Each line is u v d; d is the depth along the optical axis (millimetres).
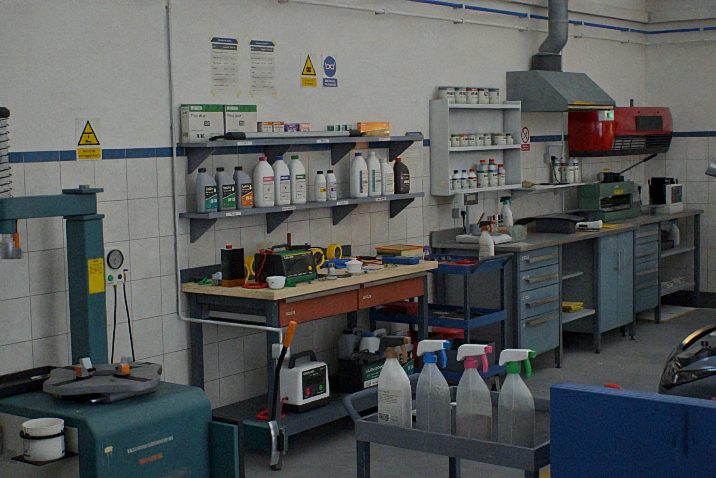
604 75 9879
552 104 8316
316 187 6586
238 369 6303
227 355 6228
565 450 2703
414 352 6995
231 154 6193
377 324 7336
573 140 9233
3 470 4612
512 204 8679
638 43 10255
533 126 8895
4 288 5061
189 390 4723
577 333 9280
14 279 5102
